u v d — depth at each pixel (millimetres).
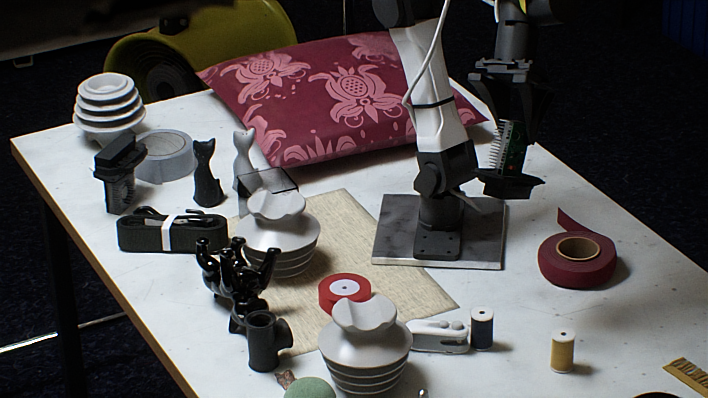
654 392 2148
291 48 2992
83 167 2821
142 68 4452
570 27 5171
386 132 2783
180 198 2722
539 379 2273
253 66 2946
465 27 5183
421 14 2461
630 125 4595
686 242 4056
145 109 2885
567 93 4772
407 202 2667
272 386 2272
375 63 2908
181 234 2557
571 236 2530
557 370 2283
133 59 4399
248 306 2348
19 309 3857
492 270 2515
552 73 4888
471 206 2565
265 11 4443
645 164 4400
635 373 2280
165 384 3594
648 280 2482
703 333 2359
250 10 4413
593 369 2290
